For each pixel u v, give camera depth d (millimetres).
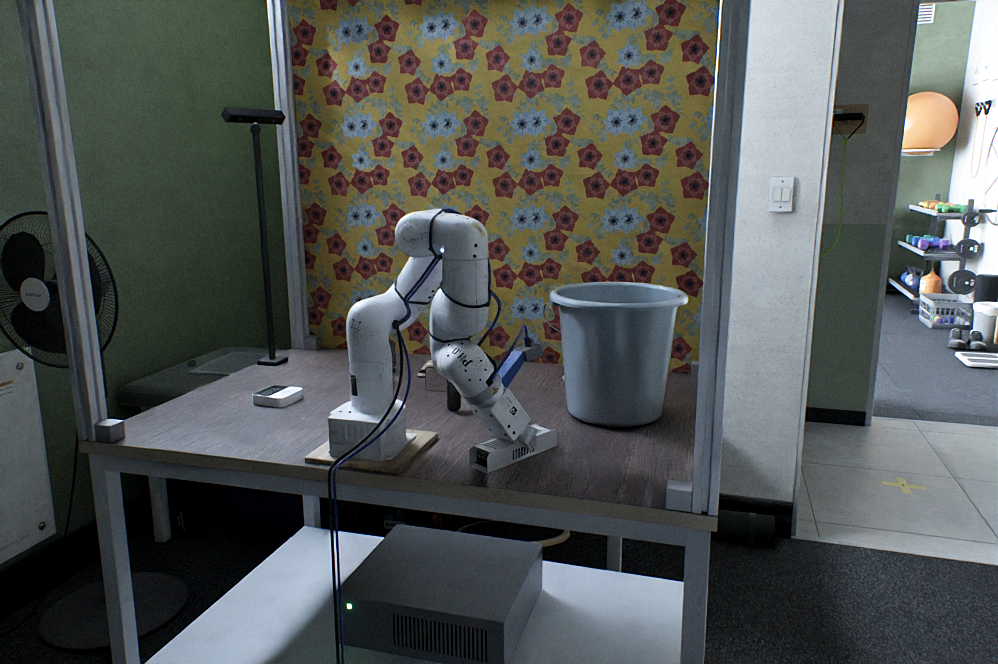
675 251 1936
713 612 2331
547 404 1746
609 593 2013
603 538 2778
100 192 2612
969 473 3356
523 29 1929
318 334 2287
